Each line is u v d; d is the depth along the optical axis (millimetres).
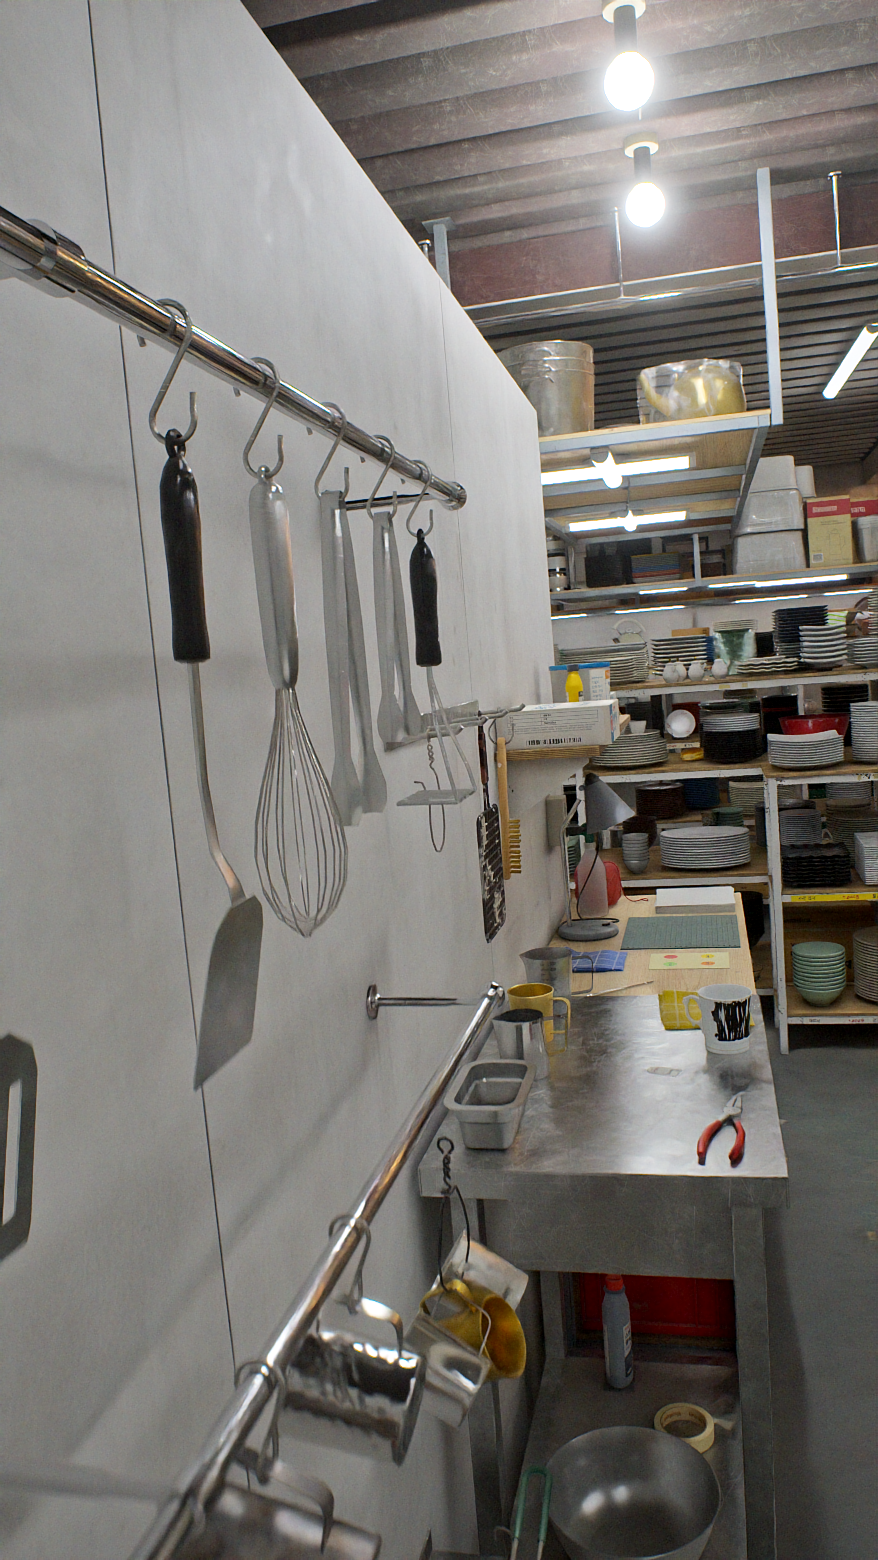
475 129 2458
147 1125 765
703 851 4334
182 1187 809
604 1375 2001
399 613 954
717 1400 1907
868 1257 2653
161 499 555
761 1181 1288
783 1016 3988
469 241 3174
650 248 3071
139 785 781
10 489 649
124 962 748
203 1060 567
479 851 1681
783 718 4549
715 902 2788
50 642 682
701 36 2140
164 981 801
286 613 675
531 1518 1674
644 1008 1930
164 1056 794
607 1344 1958
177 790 836
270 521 667
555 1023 1890
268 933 992
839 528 5418
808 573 5457
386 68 2222
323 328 1232
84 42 753
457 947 1710
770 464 5473
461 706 1817
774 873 3932
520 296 3169
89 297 477
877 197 2920
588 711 2062
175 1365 782
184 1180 813
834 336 4428
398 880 1410
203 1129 847
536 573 2768
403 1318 1328
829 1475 1963
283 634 676
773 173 2813
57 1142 660
